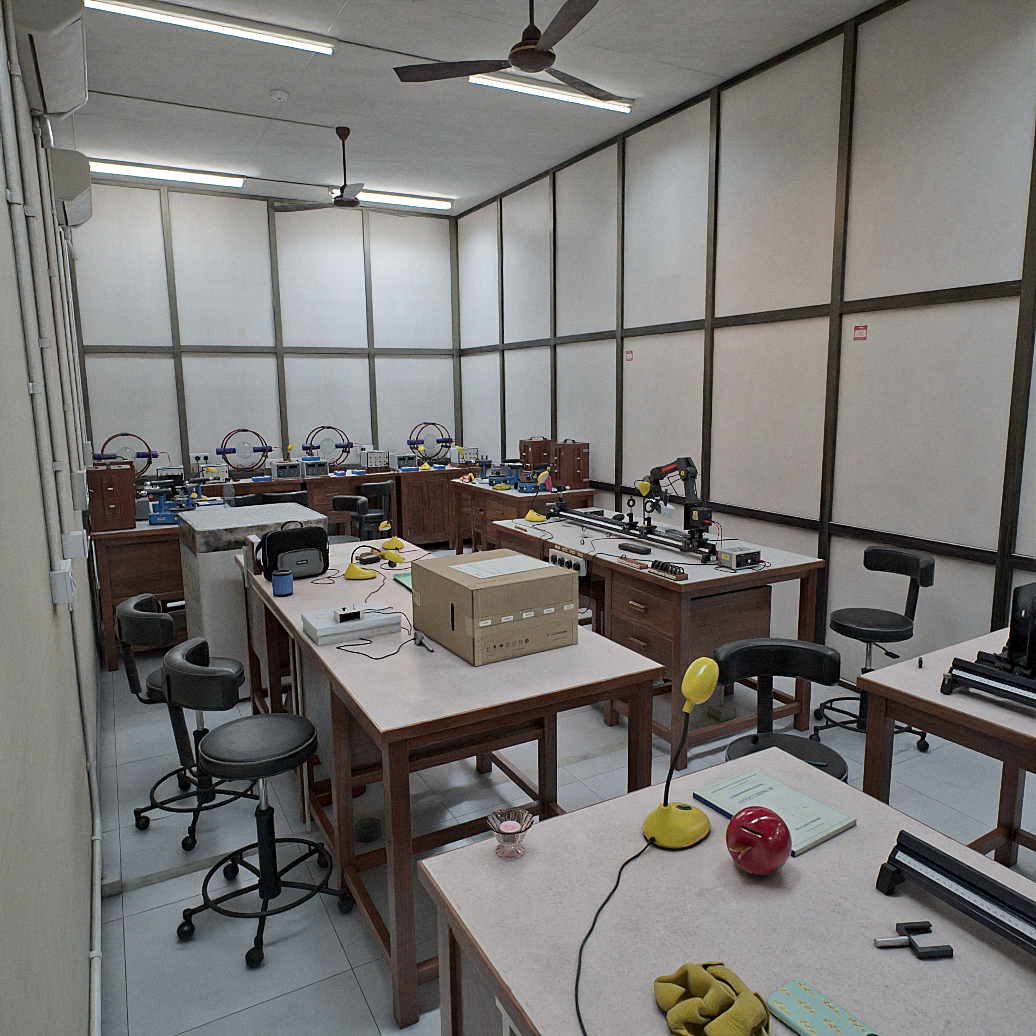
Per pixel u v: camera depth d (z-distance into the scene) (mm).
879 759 2221
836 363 4238
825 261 4272
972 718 1952
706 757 3584
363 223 7932
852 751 3625
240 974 2285
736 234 4837
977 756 3561
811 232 4337
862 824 1478
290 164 6416
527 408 7409
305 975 2278
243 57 4350
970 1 3469
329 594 3193
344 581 3407
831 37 4107
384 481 7826
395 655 2450
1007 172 3395
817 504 4468
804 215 4369
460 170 6655
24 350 1966
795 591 4671
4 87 1863
